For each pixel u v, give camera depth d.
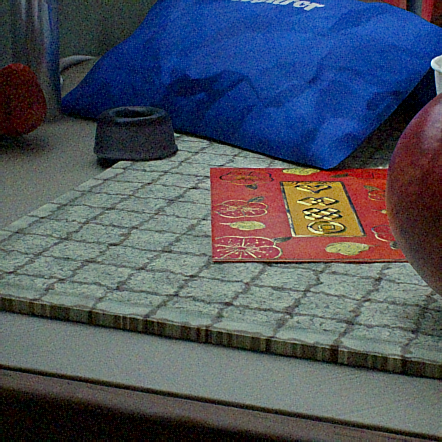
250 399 0.301
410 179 0.322
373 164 0.508
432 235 0.316
